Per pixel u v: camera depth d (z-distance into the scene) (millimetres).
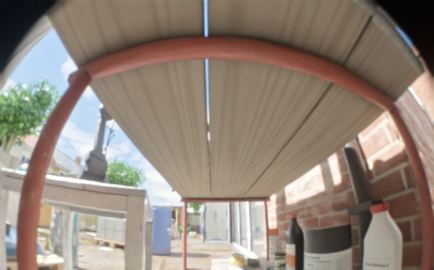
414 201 151
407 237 157
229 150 434
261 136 362
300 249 502
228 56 142
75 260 853
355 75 129
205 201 1056
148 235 620
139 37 121
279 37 126
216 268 798
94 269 979
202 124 320
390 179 245
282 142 384
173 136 360
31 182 72
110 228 2321
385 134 248
